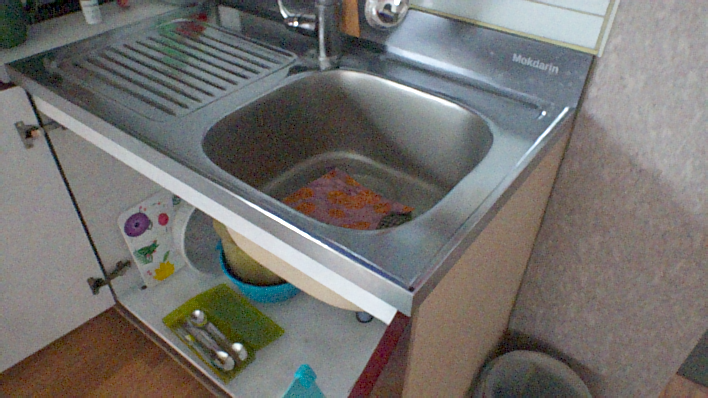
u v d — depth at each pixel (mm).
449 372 877
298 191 982
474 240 656
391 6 871
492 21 889
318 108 1002
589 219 964
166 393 1373
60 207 1156
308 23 970
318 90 981
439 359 770
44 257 1181
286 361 1247
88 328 1533
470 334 895
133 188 1296
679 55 742
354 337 1304
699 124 770
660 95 784
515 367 1195
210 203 767
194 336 1284
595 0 774
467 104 868
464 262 659
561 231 1016
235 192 670
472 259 688
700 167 799
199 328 1312
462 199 668
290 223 624
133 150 794
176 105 864
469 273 706
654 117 805
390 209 950
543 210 1002
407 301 550
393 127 980
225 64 991
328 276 663
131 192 1296
